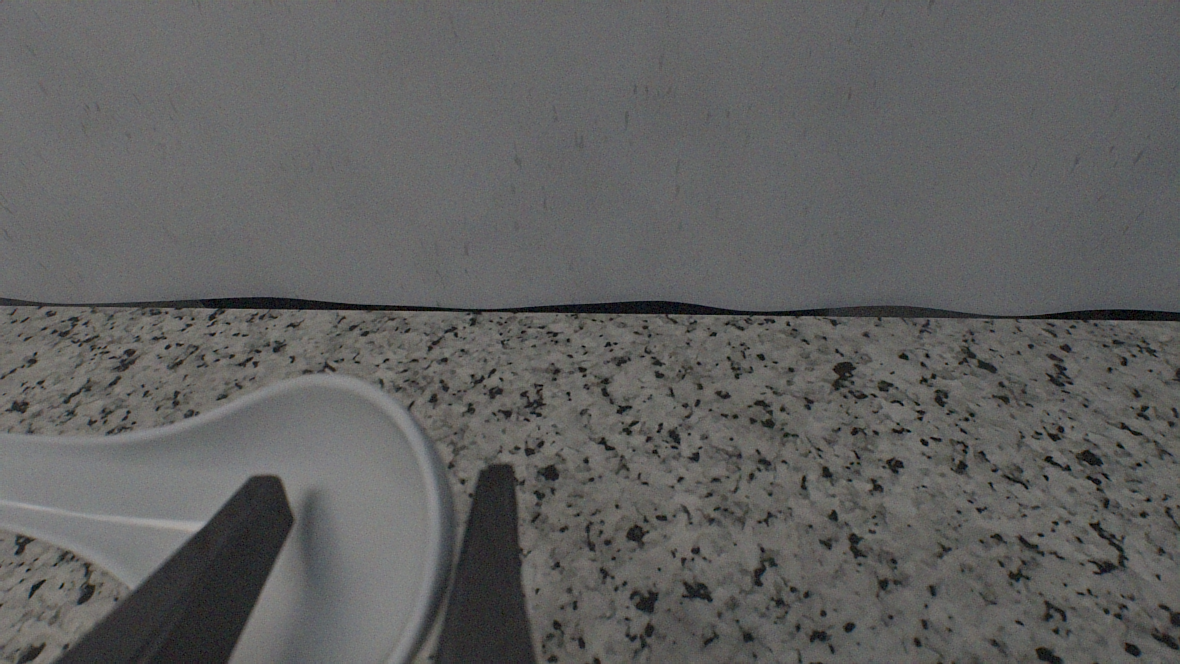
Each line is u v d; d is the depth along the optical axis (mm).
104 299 542
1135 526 365
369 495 95
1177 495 377
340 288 519
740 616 341
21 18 383
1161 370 443
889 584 349
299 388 97
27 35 390
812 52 362
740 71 376
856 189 425
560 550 371
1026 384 440
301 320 518
